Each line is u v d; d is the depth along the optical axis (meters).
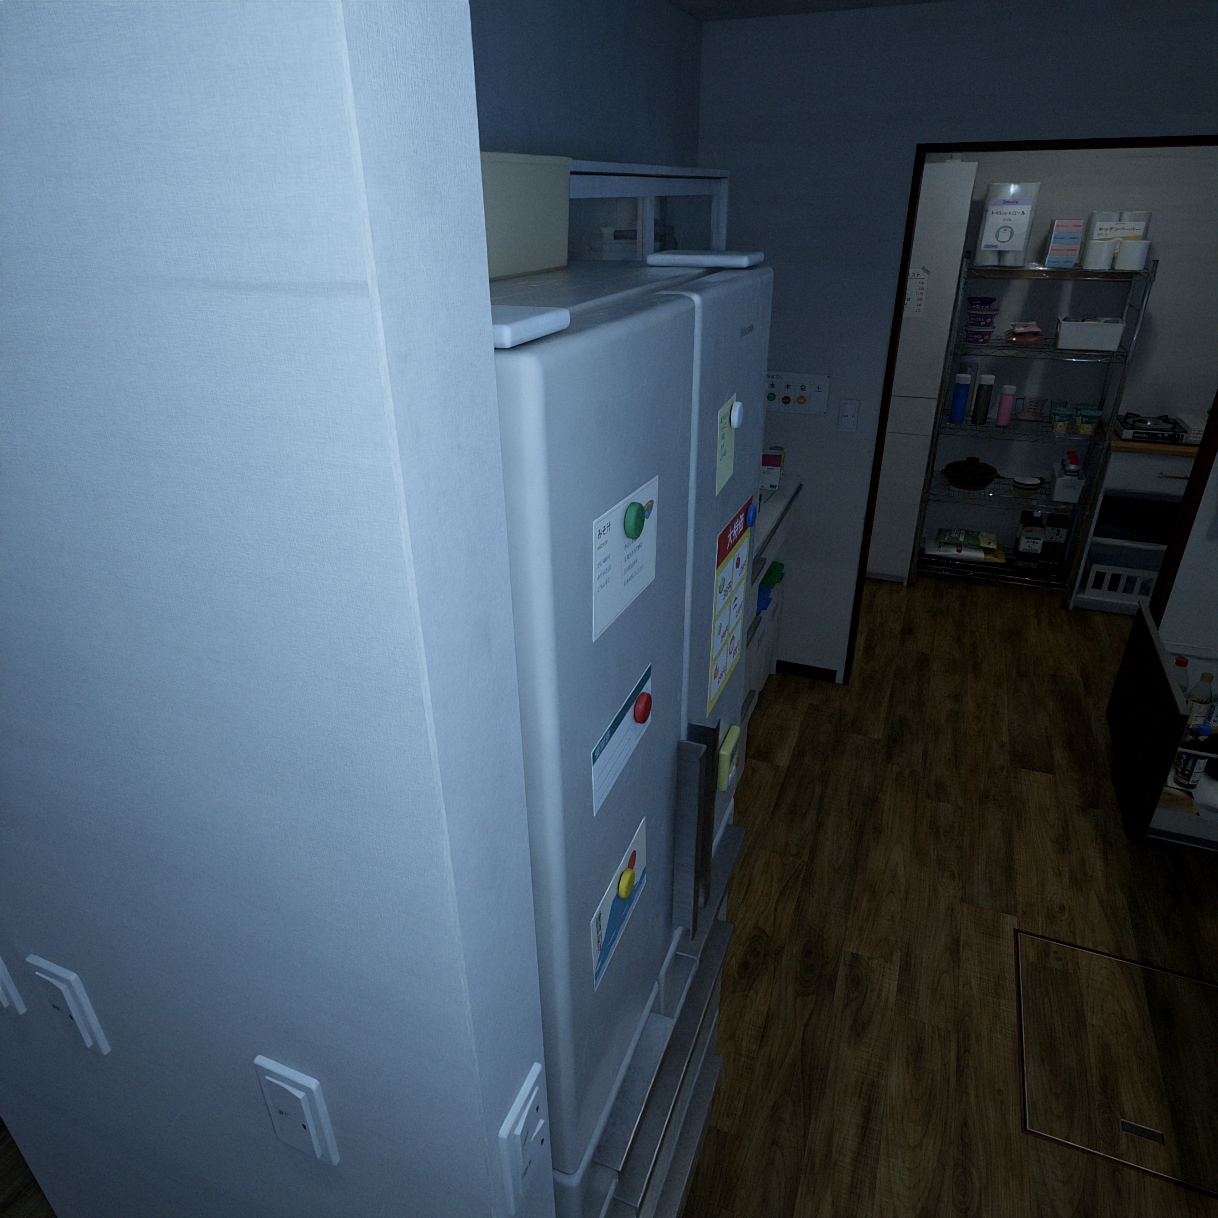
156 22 0.354
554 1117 0.826
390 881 0.555
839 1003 2.153
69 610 0.563
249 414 0.428
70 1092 0.982
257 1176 0.870
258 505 0.453
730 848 1.339
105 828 0.674
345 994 0.641
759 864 2.600
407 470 0.414
